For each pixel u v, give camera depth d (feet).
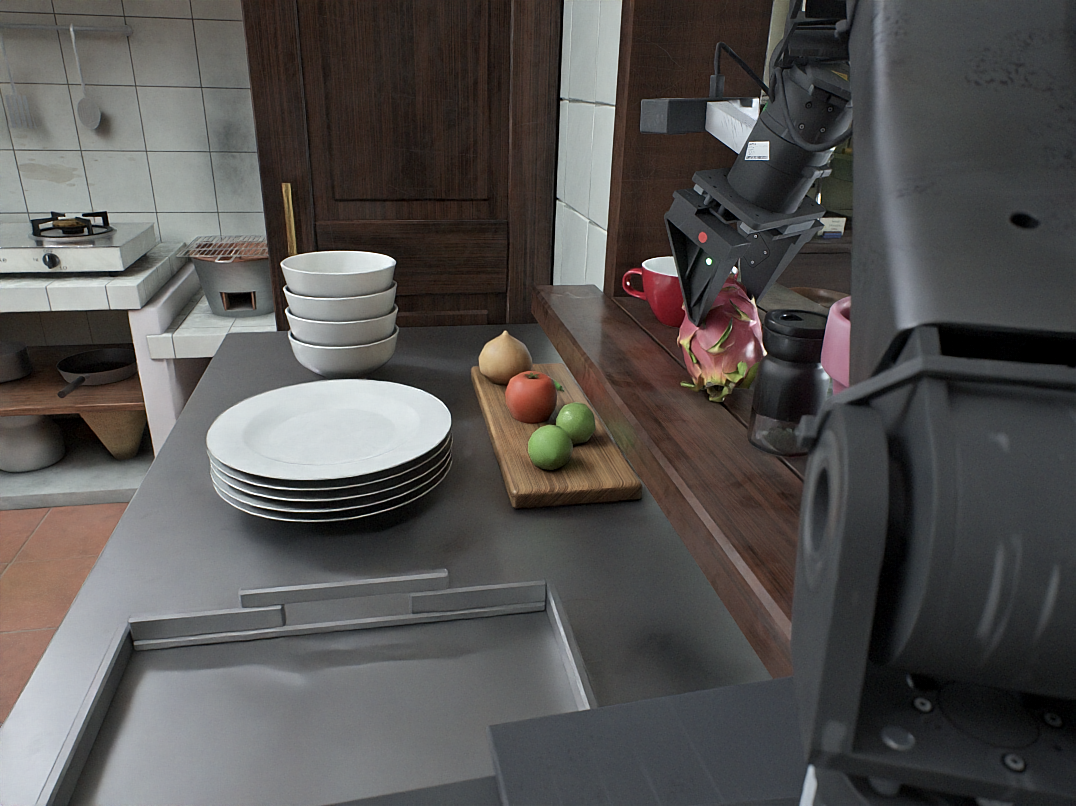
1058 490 0.457
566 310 2.973
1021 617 0.460
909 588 0.493
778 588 1.362
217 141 8.390
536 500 2.459
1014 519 0.456
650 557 2.244
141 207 8.513
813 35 1.842
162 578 2.090
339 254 3.552
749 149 1.935
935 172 0.645
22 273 7.206
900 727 0.538
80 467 8.161
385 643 1.841
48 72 7.854
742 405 2.137
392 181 3.945
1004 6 0.741
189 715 1.619
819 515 0.607
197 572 2.119
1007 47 0.721
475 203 4.082
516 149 3.986
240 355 3.747
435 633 1.879
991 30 0.732
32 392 7.627
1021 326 0.535
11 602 6.337
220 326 7.466
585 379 2.485
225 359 3.690
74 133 8.112
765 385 1.807
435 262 4.142
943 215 0.609
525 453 2.687
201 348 7.266
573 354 2.630
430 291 4.200
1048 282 0.555
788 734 0.859
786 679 0.939
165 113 8.195
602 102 3.212
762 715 0.884
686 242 2.108
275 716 1.623
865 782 0.547
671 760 0.822
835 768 0.521
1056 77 0.698
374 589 1.842
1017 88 0.696
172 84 8.100
